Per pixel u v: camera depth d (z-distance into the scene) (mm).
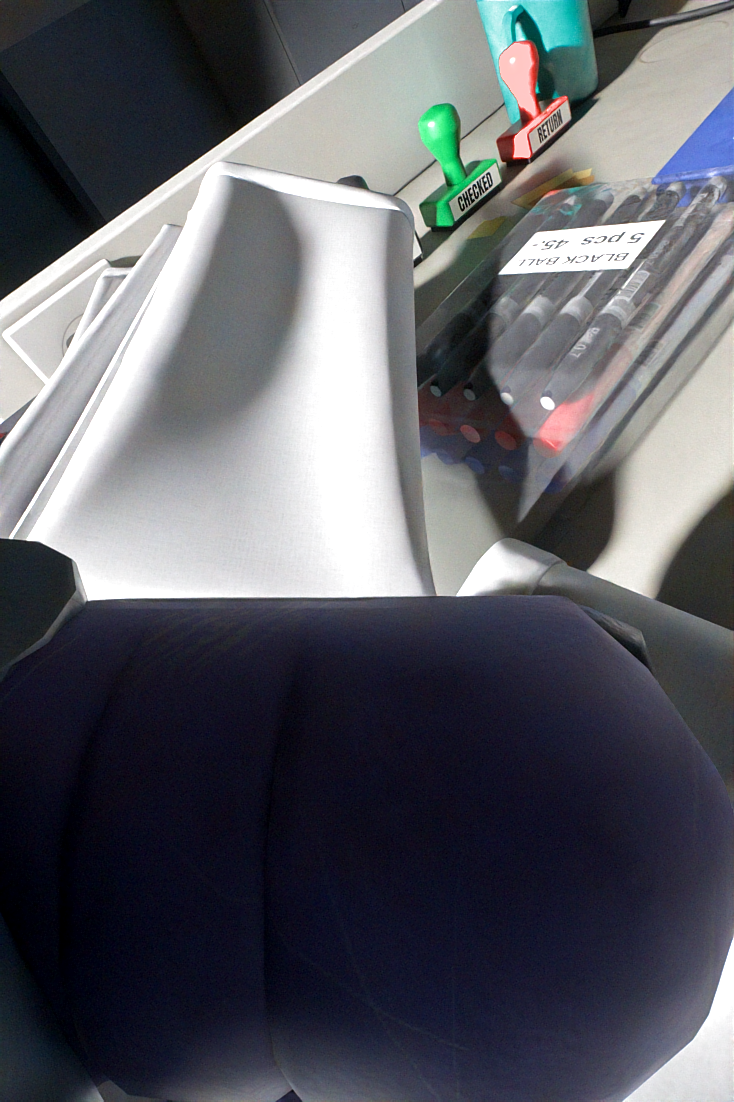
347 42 1798
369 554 169
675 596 185
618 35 586
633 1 646
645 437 232
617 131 434
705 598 180
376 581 164
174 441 180
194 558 161
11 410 409
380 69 497
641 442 231
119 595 153
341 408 201
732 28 475
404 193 538
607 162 406
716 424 222
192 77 1968
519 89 443
